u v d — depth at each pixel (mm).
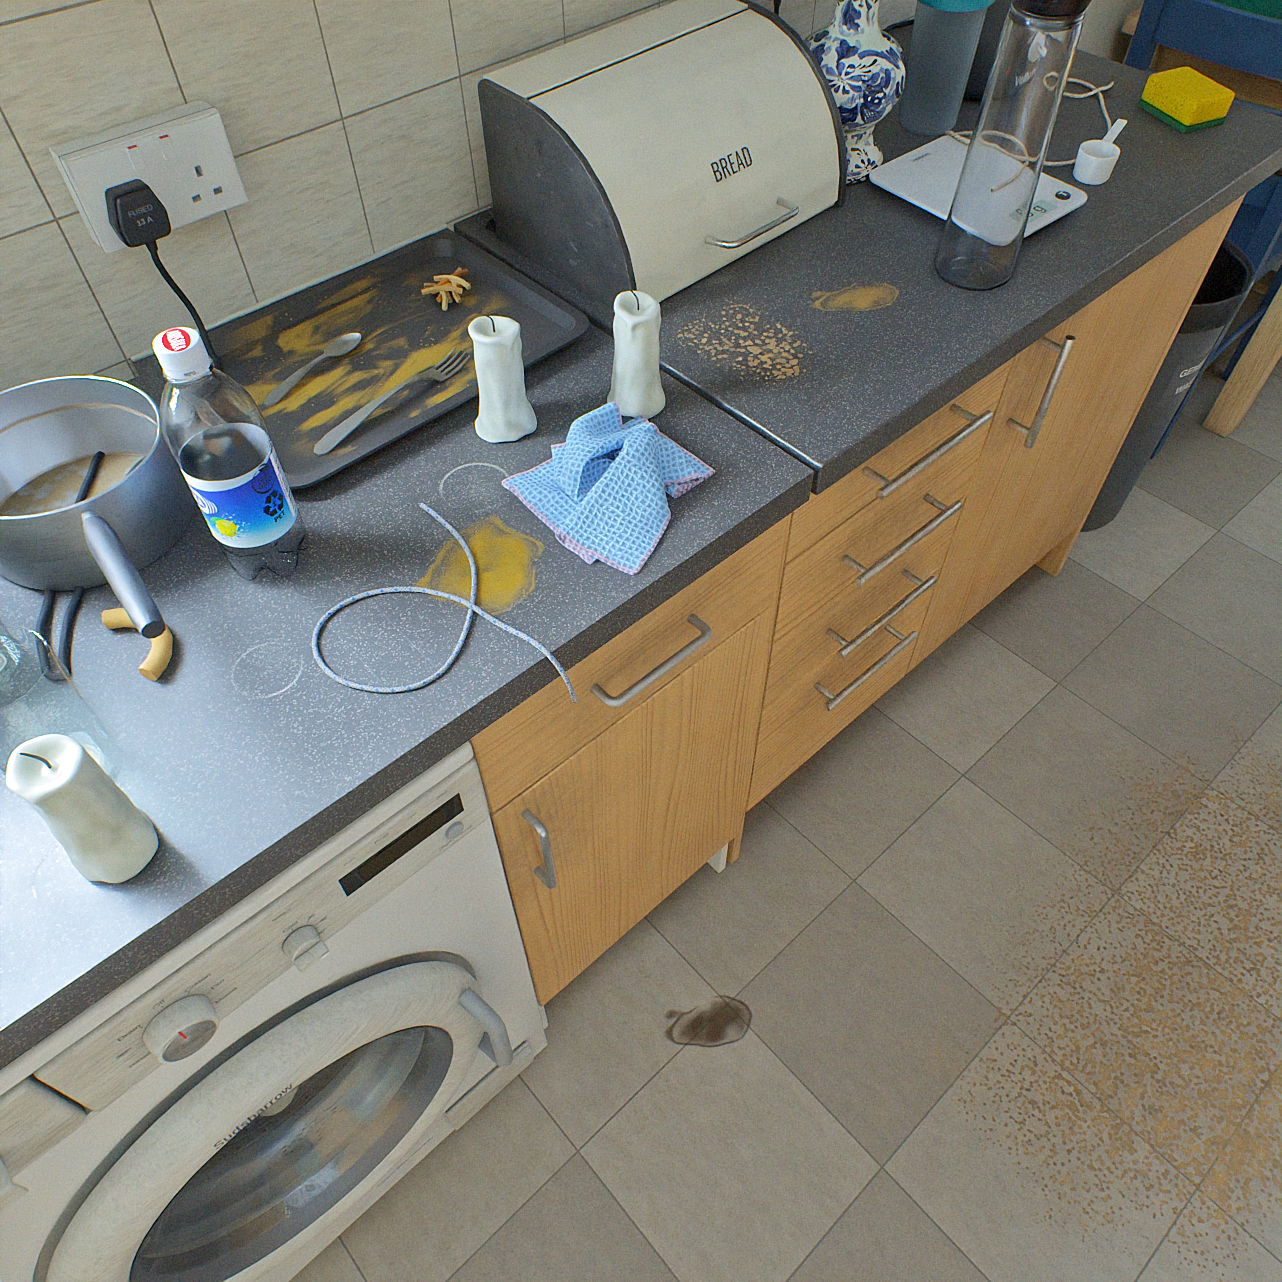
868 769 1792
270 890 756
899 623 1536
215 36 933
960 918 1618
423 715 771
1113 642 1970
